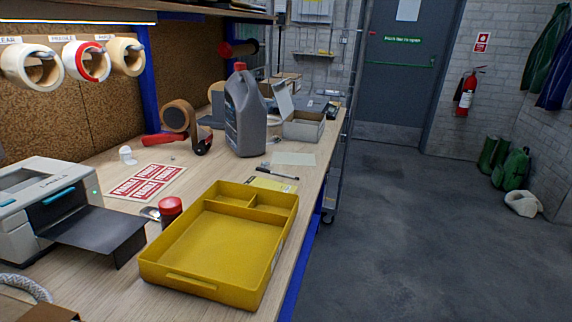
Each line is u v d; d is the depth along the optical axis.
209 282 0.472
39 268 0.536
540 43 2.708
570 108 2.252
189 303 0.488
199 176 0.882
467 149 3.404
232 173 0.911
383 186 2.764
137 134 1.150
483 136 3.304
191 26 1.375
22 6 0.565
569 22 2.557
